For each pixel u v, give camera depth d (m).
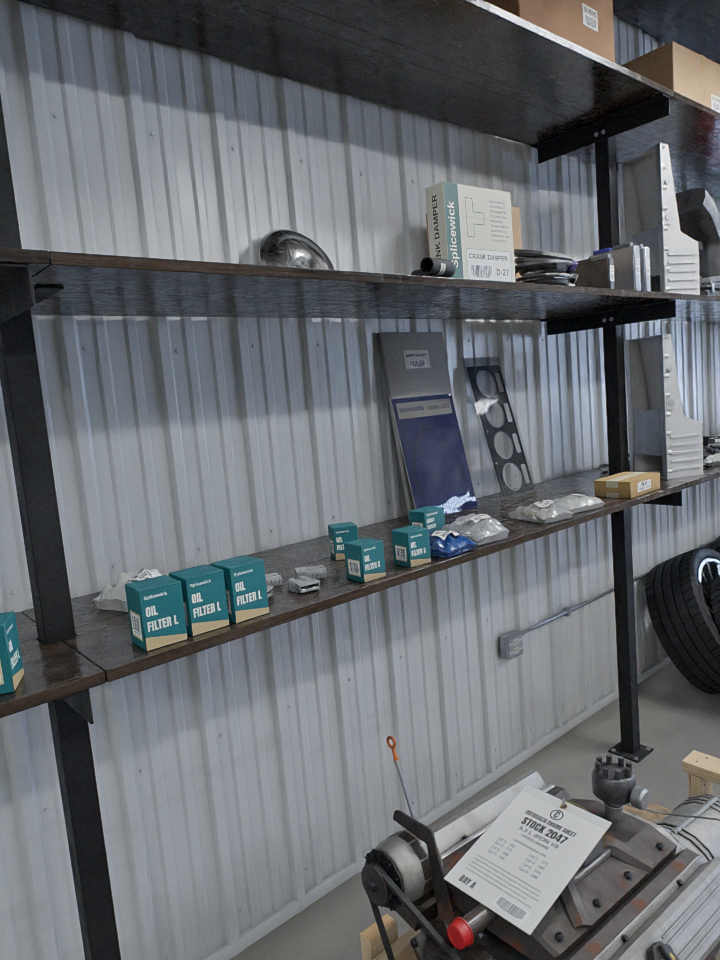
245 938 2.229
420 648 2.745
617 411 2.977
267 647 2.262
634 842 1.523
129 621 1.428
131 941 1.997
